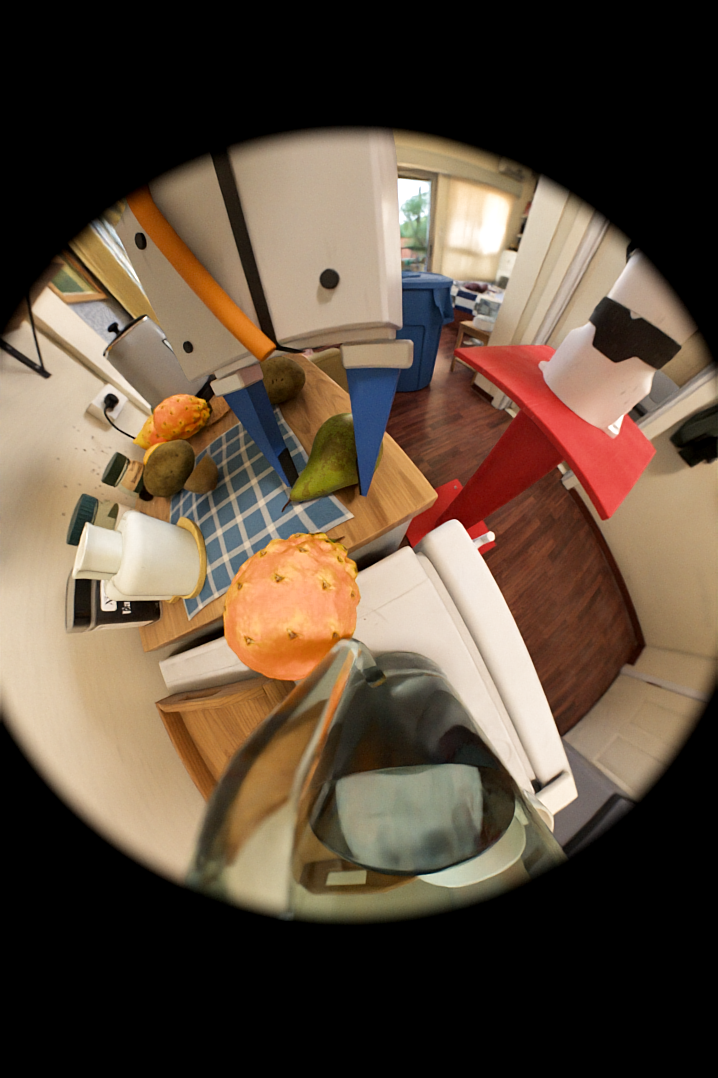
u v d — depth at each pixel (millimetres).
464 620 156
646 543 387
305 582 82
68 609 73
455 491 1016
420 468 1102
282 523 175
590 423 132
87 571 70
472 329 847
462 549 166
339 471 140
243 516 186
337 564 100
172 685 161
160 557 121
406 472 171
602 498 109
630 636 457
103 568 79
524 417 236
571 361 111
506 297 475
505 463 335
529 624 735
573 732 379
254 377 85
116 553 90
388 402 76
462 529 173
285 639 67
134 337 116
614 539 600
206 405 230
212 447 234
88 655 90
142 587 102
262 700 139
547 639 676
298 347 60
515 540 885
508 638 132
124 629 160
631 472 103
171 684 162
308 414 215
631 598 497
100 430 197
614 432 113
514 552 869
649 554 373
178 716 134
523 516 910
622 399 80
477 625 145
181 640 219
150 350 149
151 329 131
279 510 180
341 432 126
